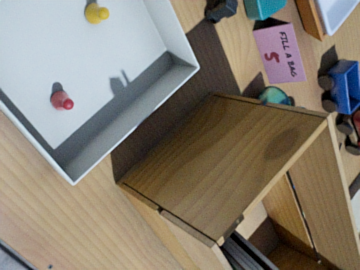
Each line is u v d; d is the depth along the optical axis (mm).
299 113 424
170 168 465
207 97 541
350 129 754
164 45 478
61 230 475
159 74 487
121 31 439
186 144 484
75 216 481
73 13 401
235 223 362
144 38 459
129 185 481
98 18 400
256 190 375
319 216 567
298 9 607
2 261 1236
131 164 507
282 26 533
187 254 480
